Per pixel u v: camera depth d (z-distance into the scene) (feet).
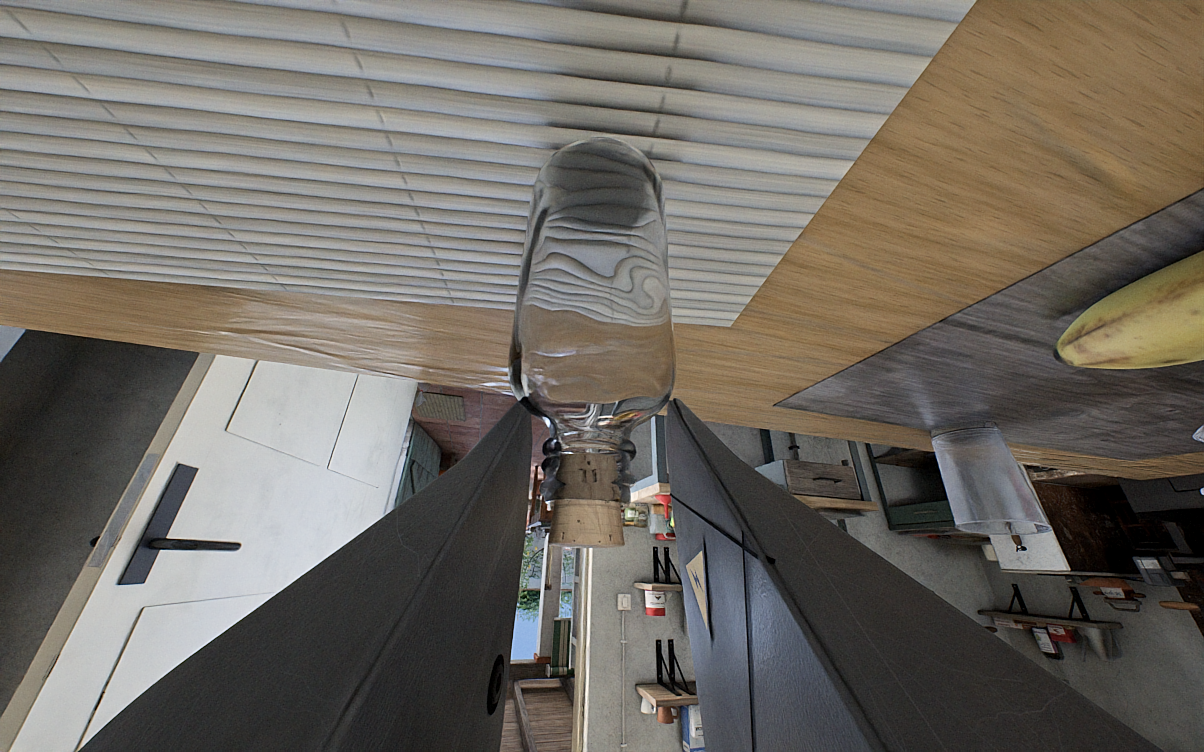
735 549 0.170
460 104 0.314
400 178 0.377
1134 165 0.351
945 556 7.730
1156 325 0.435
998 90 0.300
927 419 0.944
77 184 0.396
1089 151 0.341
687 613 0.253
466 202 0.400
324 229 0.441
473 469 0.206
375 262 0.488
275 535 3.380
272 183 0.387
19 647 3.953
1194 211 0.389
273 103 0.318
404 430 6.345
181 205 0.416
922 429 1.019
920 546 7.657
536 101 0.310
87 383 5.003
